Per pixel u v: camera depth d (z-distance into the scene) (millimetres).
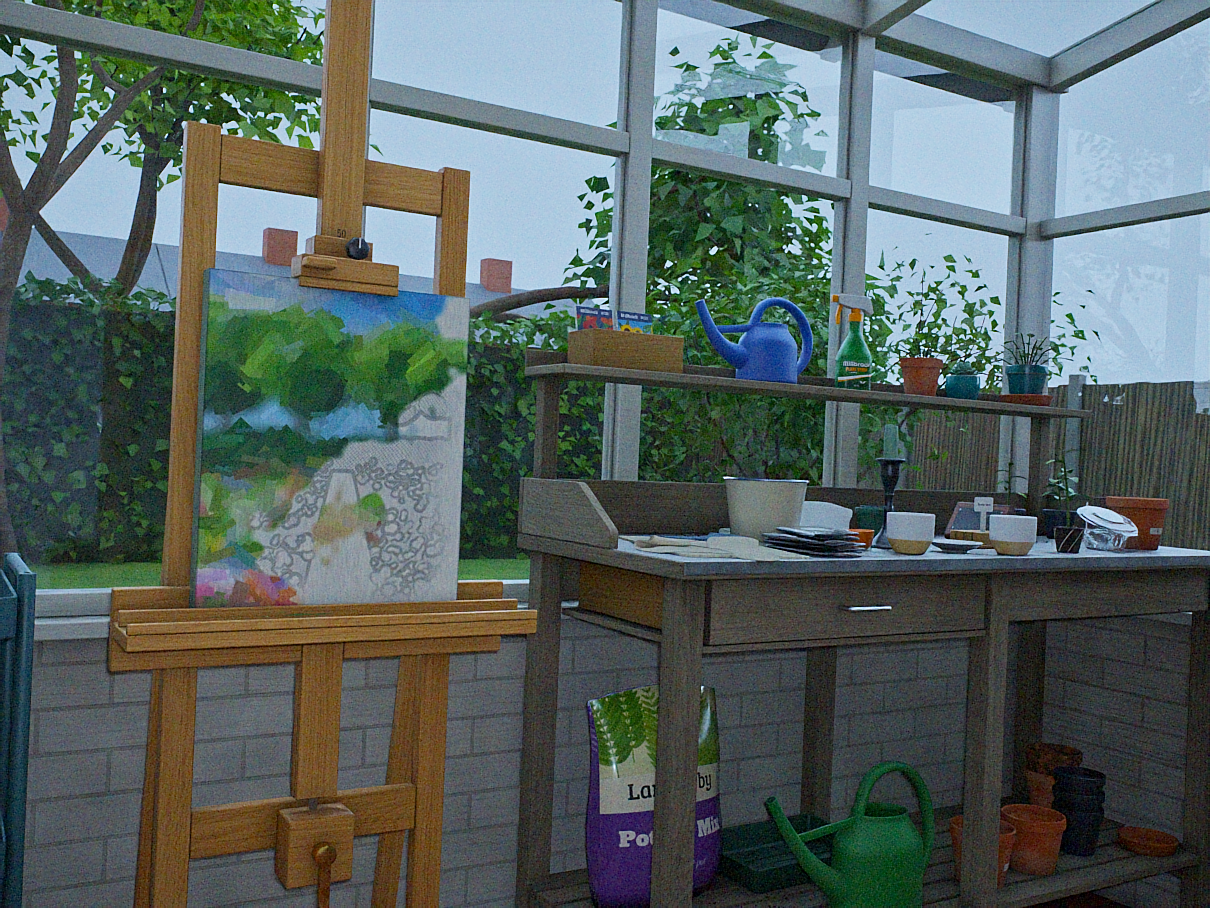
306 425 1686
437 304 1789
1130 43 2952
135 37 1969
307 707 1736
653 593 2020
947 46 2955
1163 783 2772
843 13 2771
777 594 1937
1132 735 2846
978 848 2210
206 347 1611
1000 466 3190
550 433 2261
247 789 2068
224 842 1710
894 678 2891
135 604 1607
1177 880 2732
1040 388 2885
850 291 2816
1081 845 2541
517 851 2277
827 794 2630
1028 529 2226
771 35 2846
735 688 2632
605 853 2116
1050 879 2391
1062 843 2567
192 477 1674
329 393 1703
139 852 1795
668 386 2419
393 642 1804
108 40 1947
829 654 2625
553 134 2389
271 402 1659
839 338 2824
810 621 1976
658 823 1857
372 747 2187
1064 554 2323
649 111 2505
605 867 2115
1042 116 3167
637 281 2498
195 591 1610
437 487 1794
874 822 2137
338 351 1709
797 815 2573
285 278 1666
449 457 1804
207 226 1678
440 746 1883
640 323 2374
